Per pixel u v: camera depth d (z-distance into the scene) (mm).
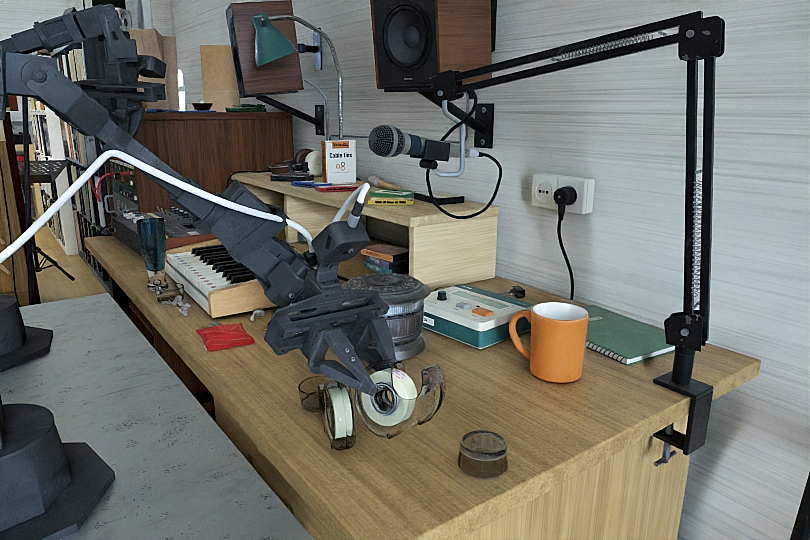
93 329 1074
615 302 1140
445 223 1223
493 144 1341
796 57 827
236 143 1981
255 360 900
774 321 907
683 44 721
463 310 981
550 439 686
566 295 1236
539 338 823
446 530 548
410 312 893
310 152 1836
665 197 1023
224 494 616
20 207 3059
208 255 1311
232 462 672
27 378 877
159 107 2065
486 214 1281
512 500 599
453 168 1466
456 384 824
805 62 819
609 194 1113
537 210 1265
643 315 1094
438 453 658
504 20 1257
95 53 3131
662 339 955
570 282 1222
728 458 1000
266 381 830
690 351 792
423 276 1219
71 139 4070
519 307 997
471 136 1396
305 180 1711
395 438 688
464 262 1279
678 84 973
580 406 763
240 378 839
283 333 582
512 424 719
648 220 1056
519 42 1233
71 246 4602
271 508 595
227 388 809
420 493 589
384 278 935
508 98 1283
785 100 847
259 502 604
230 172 1991
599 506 847
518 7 1221
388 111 1653
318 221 1723
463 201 1343
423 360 902
